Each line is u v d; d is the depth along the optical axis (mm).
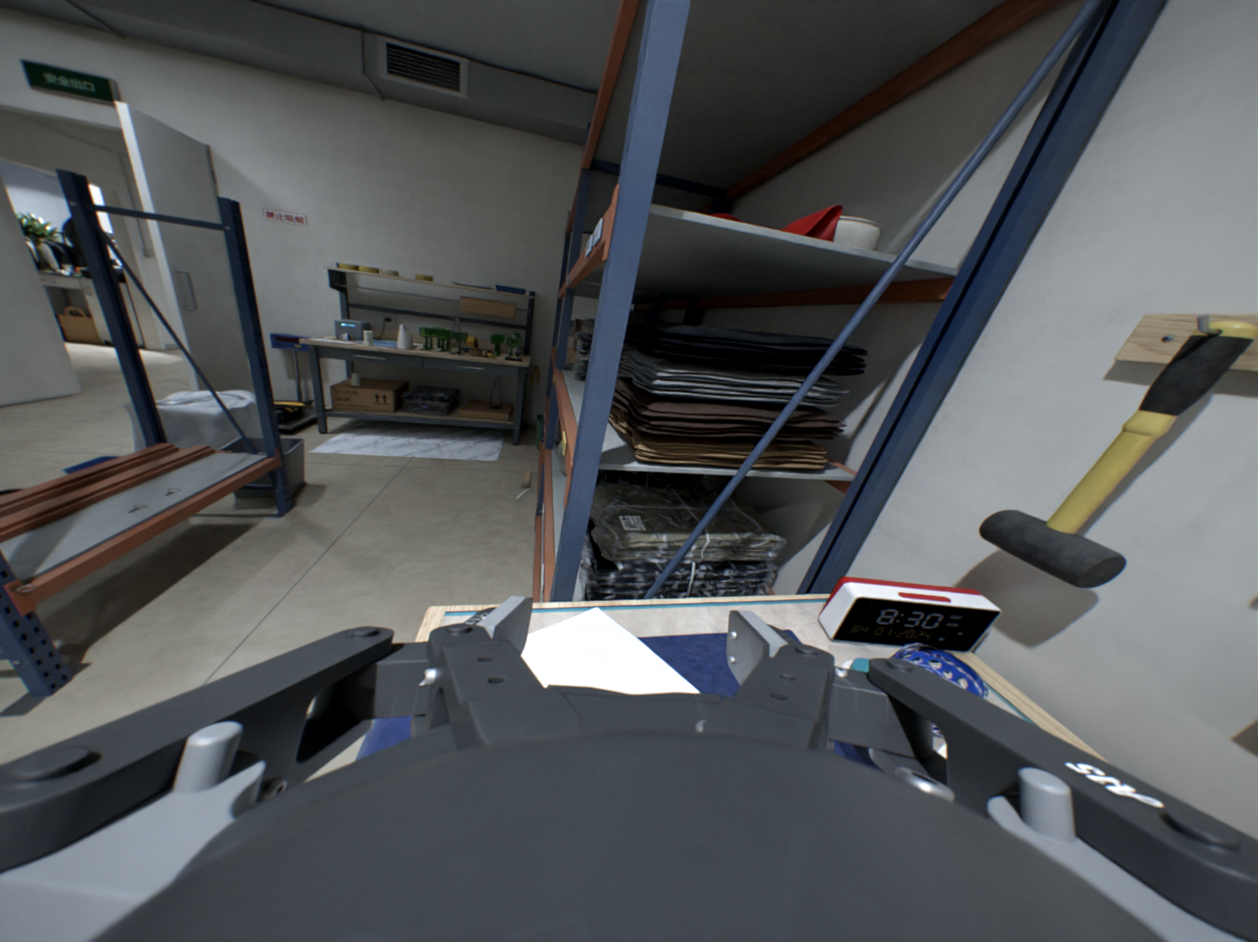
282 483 1750
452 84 2542
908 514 666
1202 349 345
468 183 2784
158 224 2192
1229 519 363
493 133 2688
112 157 3997
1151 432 369
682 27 364
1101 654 432
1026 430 520
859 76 751
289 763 69
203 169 2448
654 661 443
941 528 611
